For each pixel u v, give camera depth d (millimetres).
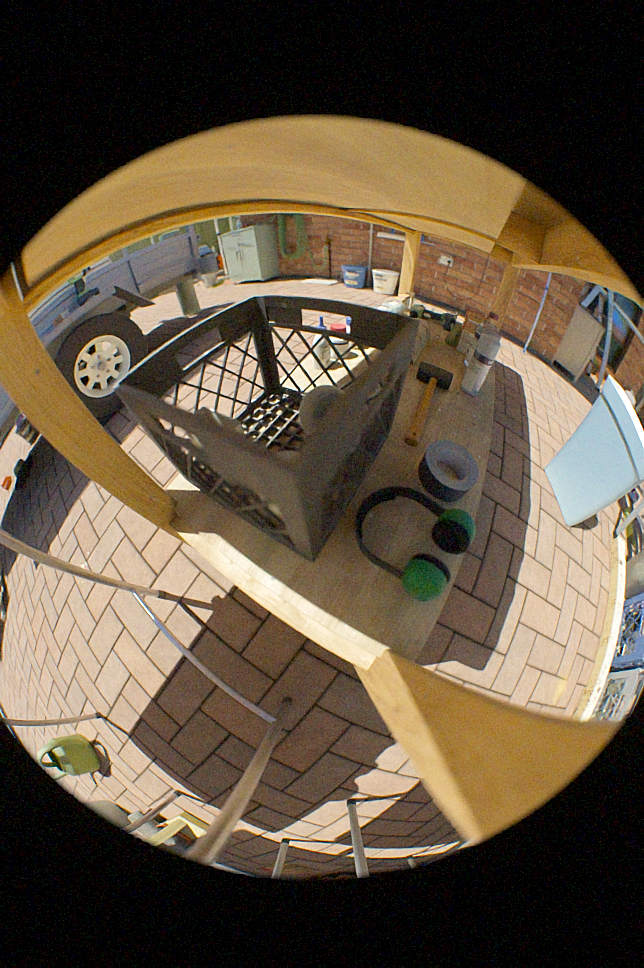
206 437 175
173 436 251
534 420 859
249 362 1073
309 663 488
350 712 419
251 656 498
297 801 255
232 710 421
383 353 209
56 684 324
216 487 326
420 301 1616
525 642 435
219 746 360
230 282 2441
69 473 825
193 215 128
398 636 328
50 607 496
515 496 667
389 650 318
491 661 434
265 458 150
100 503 723
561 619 434
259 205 177
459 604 528
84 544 639
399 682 200
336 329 584
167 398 987
